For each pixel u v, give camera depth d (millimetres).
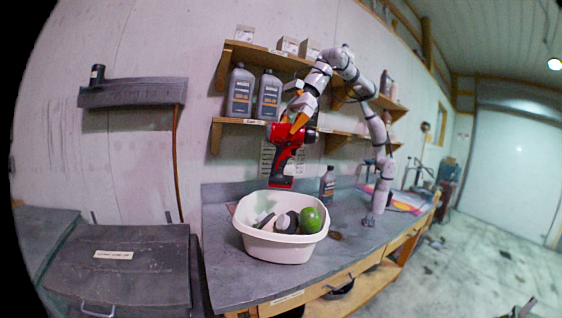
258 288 374
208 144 718
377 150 873
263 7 640
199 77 609
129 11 273
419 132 1933
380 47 1168
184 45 519
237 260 461
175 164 596
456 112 3302
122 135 463
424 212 969
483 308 681
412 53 1471
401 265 1281
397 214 923
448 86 2999
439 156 2840
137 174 543
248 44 515
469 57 2141
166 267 333
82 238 214
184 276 332
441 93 2276
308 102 451
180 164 662
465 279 1148
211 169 754
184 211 715
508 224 1944
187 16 467
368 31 1055
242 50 545
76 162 306
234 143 788
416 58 1543
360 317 965
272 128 470
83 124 307
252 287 373
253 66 729
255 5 615
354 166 1321
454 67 2852
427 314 877
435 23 1745
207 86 643
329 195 953
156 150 581
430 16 1637
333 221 794
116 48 317
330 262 515
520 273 796
